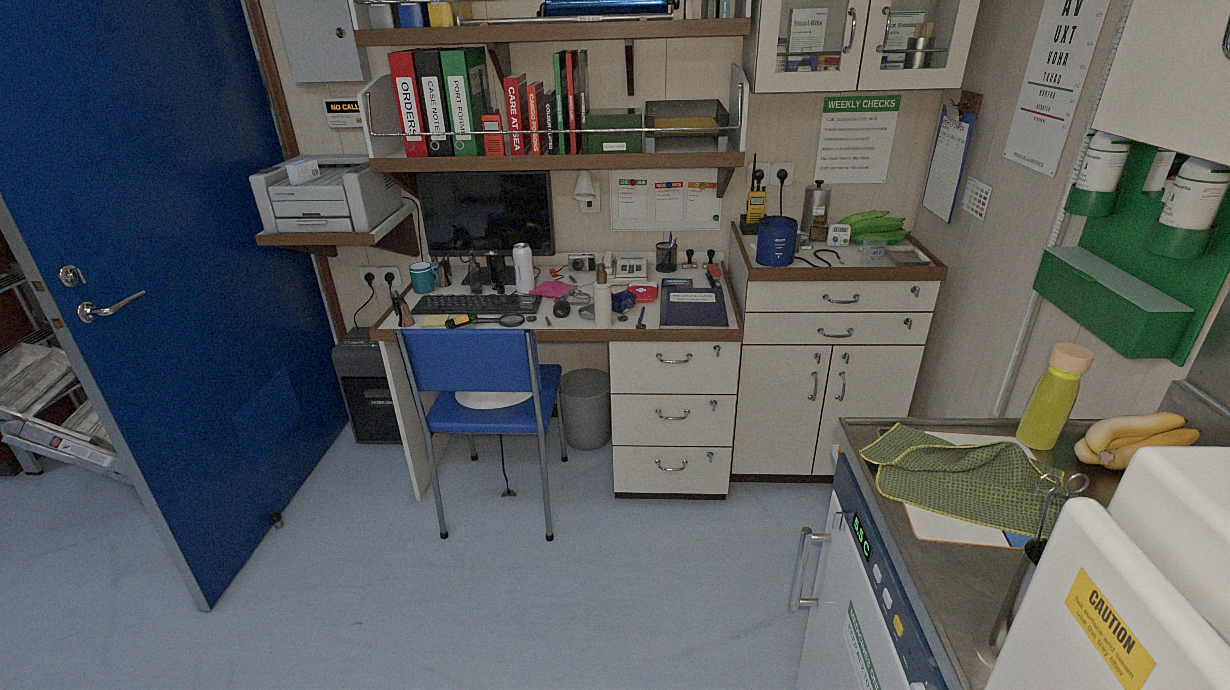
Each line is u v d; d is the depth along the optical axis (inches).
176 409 71.55
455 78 73.60
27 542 88.92
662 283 88.18
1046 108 61.14
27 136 54.32
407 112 75.79
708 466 86.57
